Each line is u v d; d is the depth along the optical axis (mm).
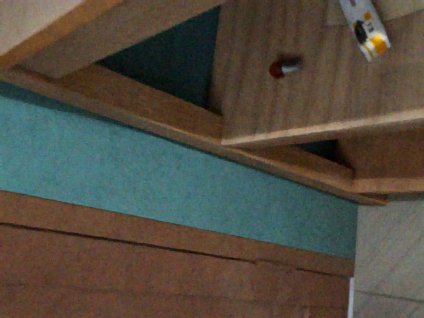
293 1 643
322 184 856
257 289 811
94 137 625
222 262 762
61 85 531
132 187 658
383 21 528
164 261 688
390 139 867
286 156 781
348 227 1000
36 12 374
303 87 594
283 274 858
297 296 879
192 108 654
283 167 774
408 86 491
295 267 864
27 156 566
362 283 983
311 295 906
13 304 561
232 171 788
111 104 571
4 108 553
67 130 601
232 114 681
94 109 588
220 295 755
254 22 692
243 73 684
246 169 810
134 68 674
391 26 522
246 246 798
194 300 738
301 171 804
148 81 688
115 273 635
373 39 516
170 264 695
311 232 916
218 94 716
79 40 418
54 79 526
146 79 686
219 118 687
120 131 652
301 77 600
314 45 597
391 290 937
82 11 323
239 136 660
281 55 636
